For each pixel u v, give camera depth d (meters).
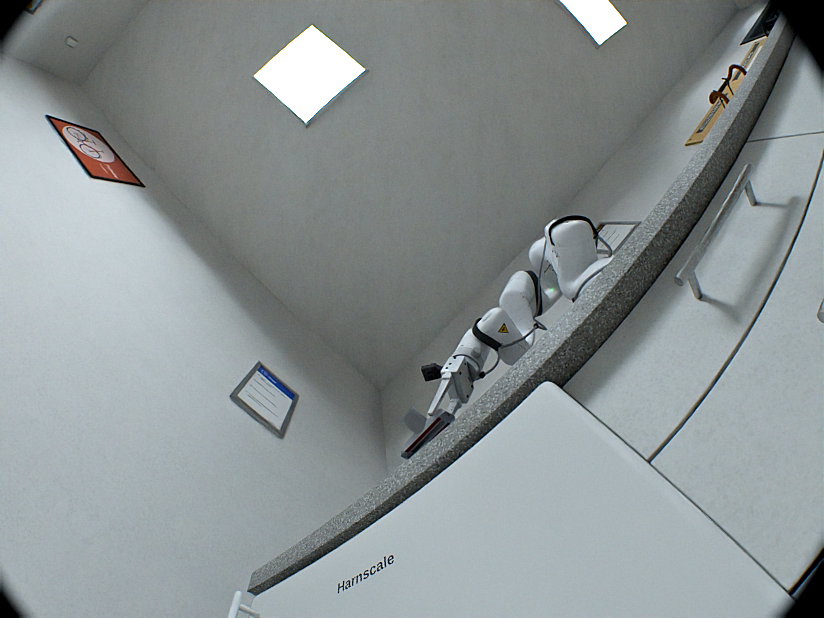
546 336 0.348
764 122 0.253
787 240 0.171
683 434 0.179
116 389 0.650
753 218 0.220
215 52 1.671
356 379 2.207
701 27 1.836
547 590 0.146
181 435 0.744
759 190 0.225
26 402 0.393
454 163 2.075
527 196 2.178
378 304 2.262
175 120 1.766
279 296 2.174
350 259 2.167
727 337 0.191
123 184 1.351
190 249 1.579
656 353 0.250
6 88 0.675
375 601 0.228
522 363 0.348
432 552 0.237
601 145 2.125
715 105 1.263
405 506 0.312
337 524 0.372
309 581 0.310
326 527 0.383
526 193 2.172
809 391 0.107
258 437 1.010
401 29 1.786
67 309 0.638
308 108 1.841
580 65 1.941
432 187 2.103
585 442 0.212
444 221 2.168
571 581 0.140
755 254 0.201
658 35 1.873
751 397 0.147
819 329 0.117
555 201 2.206
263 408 1.147
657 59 1.943
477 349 0.672
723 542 0.091
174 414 0.775
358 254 2.164
